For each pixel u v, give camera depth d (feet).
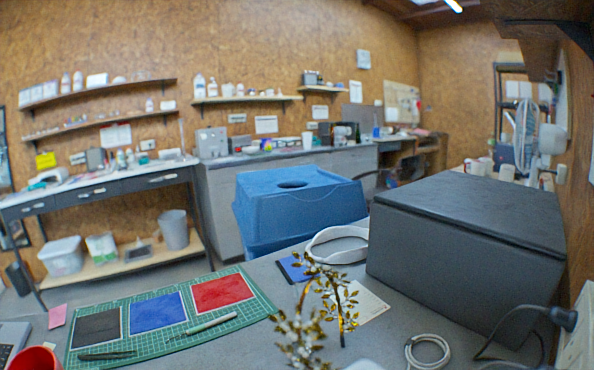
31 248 3.881
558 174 1.733
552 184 2.748
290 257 1.805
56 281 3.511
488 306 0.802
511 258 0.709
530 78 3.867
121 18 4.262
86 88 3.916
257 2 6.340
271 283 1.530
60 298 3.723
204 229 5.254
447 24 9.399
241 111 7.070
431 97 11.992
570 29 0.519
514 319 0.673
